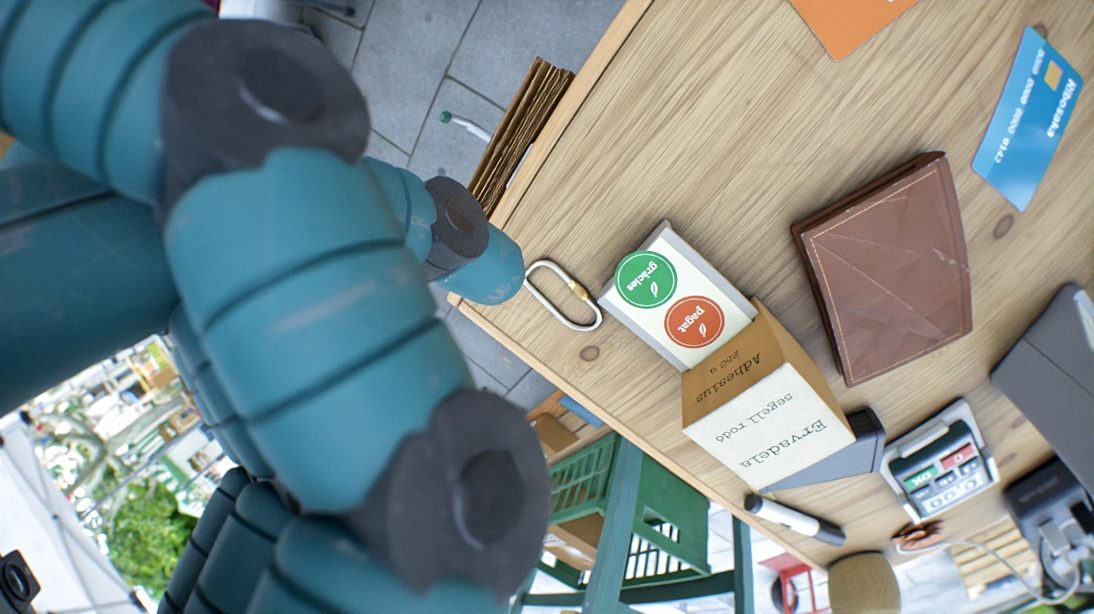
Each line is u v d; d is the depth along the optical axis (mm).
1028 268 77
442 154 973
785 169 129
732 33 109
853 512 200
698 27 114
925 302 108
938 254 97
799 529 211
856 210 110
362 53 881
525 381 1311
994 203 79
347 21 834
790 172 129
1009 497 110
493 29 732
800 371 116
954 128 79
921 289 107
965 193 87
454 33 767
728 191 146
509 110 172
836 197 123
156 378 1343
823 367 164
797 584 1386
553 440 1081
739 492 237
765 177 135
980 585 573
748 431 133
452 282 114
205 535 52
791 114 116
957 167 85
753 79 116
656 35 123
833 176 120
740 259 159
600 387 237
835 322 136
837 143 112
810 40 96
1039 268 73
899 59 80
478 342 1303
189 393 1188
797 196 132
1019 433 103
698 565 448
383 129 1000
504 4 687
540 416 1161
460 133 918
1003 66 51
